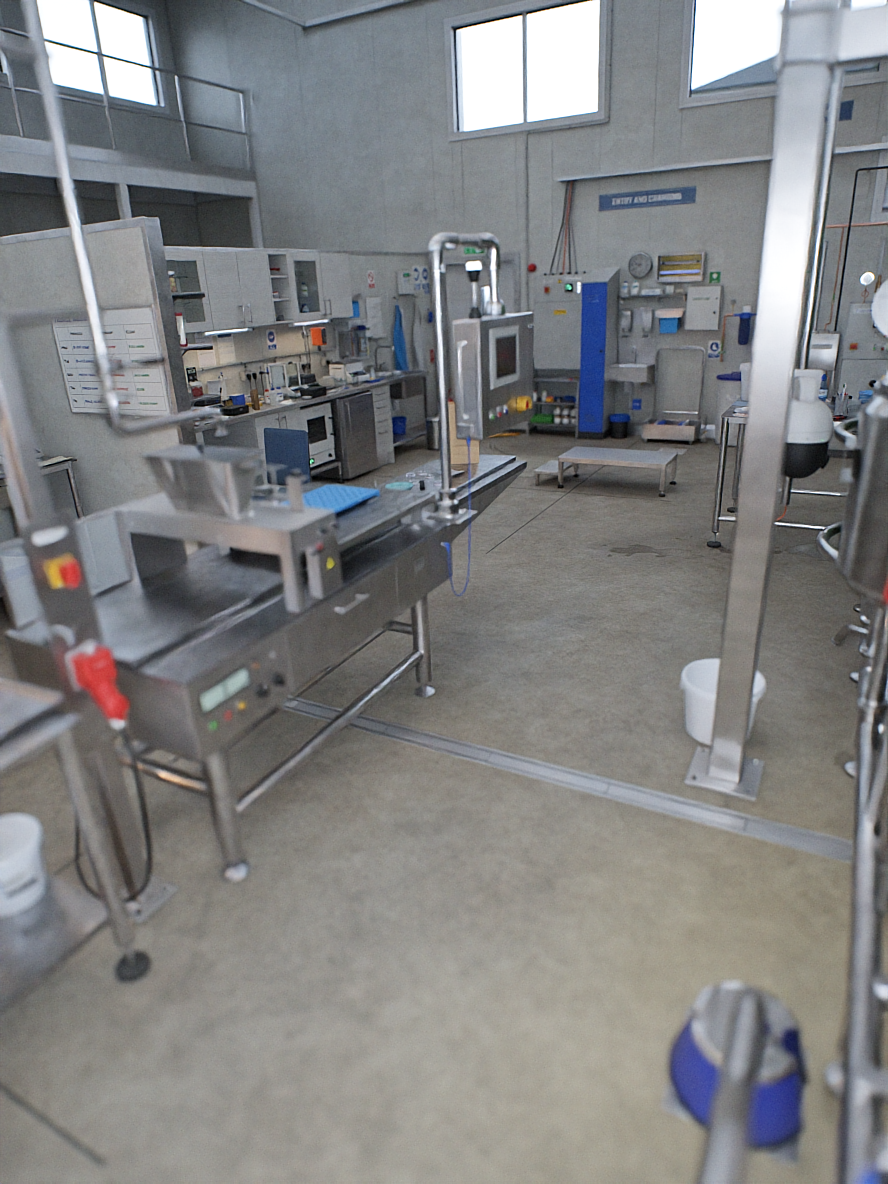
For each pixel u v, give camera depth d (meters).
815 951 2.112
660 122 7.926
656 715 3.304
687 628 4.103
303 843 2.638
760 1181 1.572
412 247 9.781
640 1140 1.664
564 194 8.654
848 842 2.511
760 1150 1.630
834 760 2.937
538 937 2.210
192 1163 1.660
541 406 9.743
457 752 3.115
